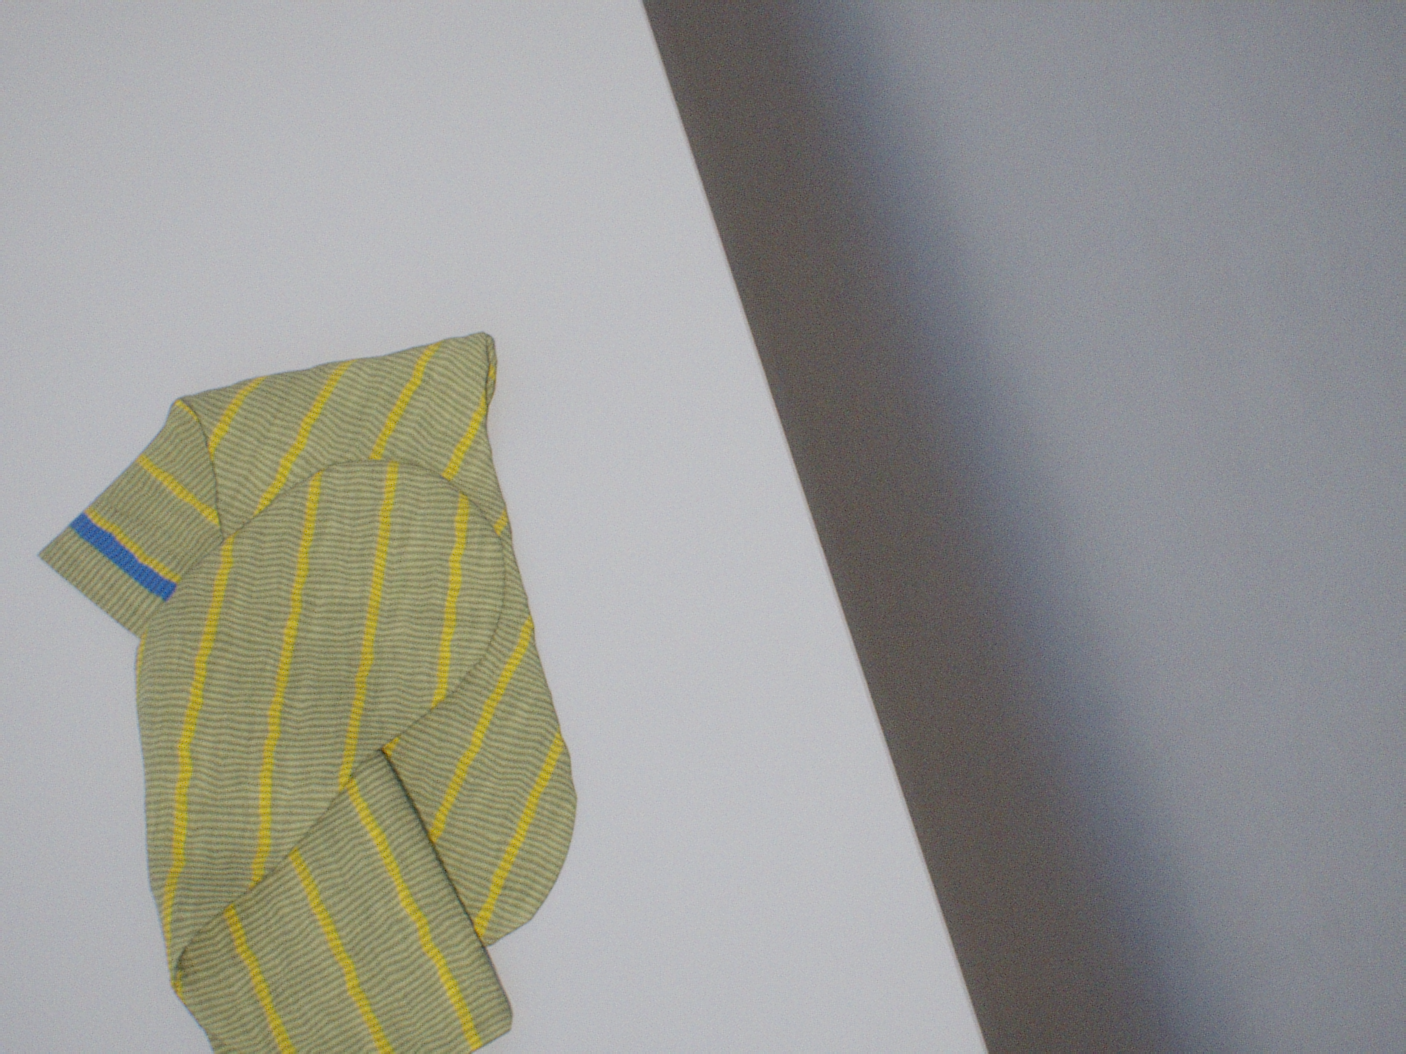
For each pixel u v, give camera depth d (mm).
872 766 575
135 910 554
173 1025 541
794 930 554
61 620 592
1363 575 391
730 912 556
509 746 573
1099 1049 671
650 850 564
